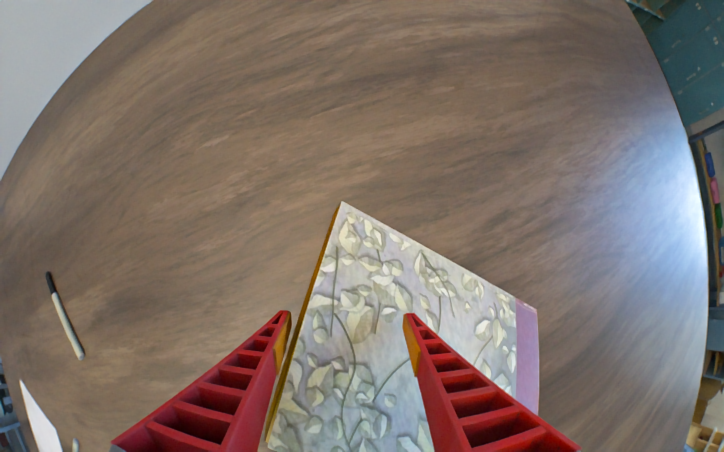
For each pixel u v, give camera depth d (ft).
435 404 0.213
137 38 0.768
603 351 0.632
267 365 0.247
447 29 0.757
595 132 0.726
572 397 0.615
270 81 0.727
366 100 0.720
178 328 0.640
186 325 0.642
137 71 0.744
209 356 0.633
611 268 0.667
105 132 0.714
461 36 0.755
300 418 0.263
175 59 0.745
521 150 0.709
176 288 0.654
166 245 0.668
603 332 0.640
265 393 0.233
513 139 0.713
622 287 0.658
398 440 0.294
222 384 0.224
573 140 0.719
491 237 0.678
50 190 0.687
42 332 0.602
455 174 0.697
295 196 0.687
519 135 0.715
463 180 0.695
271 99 0.720
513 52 0.754
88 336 0.621
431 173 0.697
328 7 0.763
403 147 0.704
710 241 3.103
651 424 0.561
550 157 0.709
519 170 0.701
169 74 0.737
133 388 0.608
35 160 0.708
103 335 0.625
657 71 0.811
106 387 0.599
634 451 0.548
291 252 0.670
